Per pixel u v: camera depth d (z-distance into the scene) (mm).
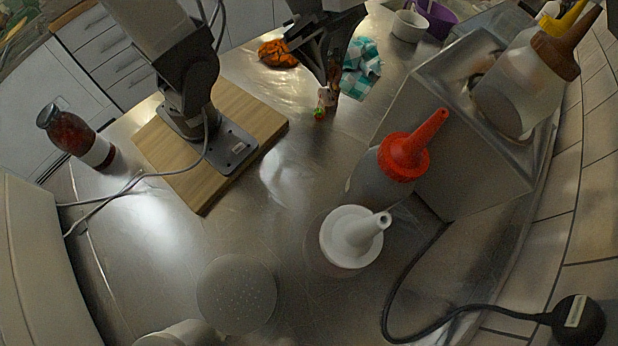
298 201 297
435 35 508
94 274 238
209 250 266
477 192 204
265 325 235
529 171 151
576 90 338
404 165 156
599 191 156
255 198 296
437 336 231
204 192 279
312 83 383
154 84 1209
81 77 813
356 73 398
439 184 248
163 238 268
